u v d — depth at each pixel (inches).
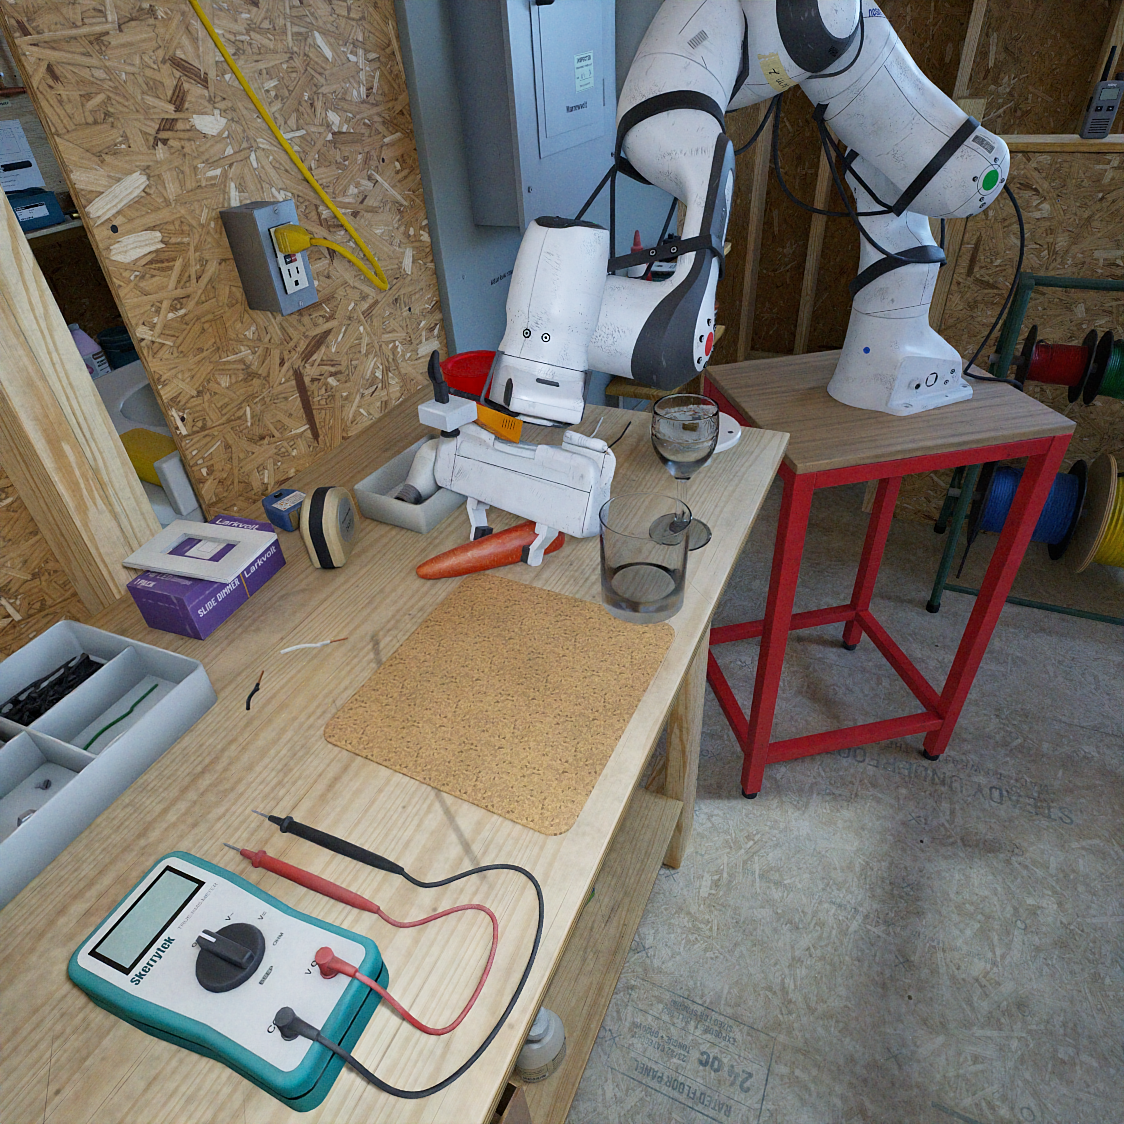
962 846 54.66
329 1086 15.00
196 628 26.46
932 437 41.90
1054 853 53.83
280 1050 14.41
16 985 17.24
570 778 20.99
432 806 20.60
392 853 19.49
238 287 31.40
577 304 25.36
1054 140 63.96
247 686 24.84
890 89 34.35
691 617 26.47
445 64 39.59
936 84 100.74
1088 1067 43.05
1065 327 70.84
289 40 31.11
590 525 26.27
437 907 18.22
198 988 15.44
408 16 36.27
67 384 26.19
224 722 23.57
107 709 24.07
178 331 29.26
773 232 120.09
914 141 35.67
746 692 68.14
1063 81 95.20
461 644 25.80
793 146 112.02
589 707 23.12
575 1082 36.46
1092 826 55.40
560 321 25.39
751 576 82.05
